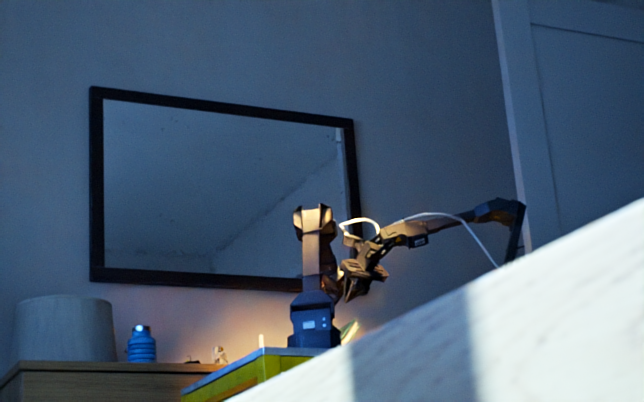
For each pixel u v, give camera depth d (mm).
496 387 425
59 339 2859
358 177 3863
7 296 3205
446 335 459
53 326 2872
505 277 425
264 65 3843
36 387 2662
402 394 487
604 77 3676
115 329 3313
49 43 3517
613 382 366
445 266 3902
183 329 3406
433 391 465
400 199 3911
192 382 2835
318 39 3978
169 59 3687
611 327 370
